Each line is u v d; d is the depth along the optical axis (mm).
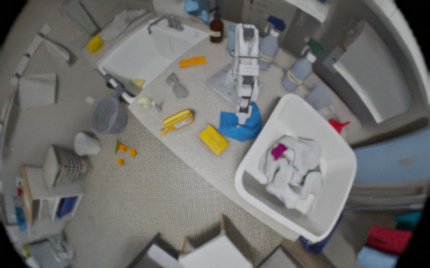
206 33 677
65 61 554
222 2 429
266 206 279
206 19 537
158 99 509
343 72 239
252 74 318
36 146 609
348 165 317
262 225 1168
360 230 541
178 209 1230
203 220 1201
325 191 364
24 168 424
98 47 641
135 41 754
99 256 988
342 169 341
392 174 216
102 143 1401
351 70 211
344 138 459
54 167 697
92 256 966
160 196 1261
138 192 1267
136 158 1357
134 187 1280
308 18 271
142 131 1430
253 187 423
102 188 1264
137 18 701
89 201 1210
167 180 1303
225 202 1245
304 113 362
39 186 553
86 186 1259
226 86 500
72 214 1072
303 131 421
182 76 533
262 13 377
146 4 637
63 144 1000
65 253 745
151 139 1407
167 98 509
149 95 515
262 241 1118
